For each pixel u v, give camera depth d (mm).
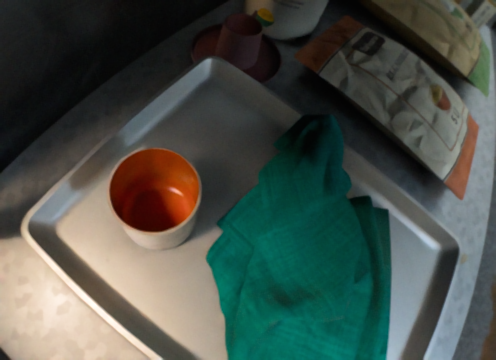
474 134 476
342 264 291
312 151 332
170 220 306
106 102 401
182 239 275
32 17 284
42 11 290
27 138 407
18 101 348
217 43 483
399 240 346
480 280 687
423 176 456
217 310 278
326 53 447
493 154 533
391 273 324
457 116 425
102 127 384
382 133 475
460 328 353
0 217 307
